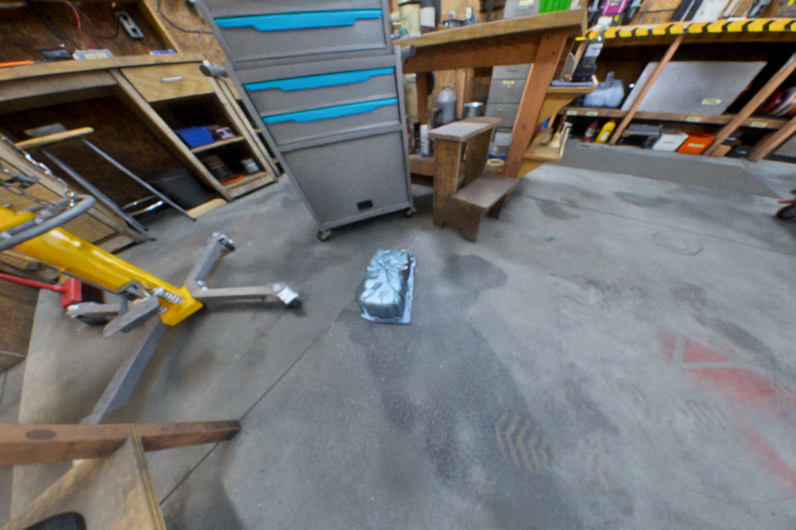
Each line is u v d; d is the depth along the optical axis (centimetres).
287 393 57.4
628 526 35.5
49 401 58.7
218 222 136.2
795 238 84.6
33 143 80.5
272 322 75.2
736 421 44.2
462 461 44.6
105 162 127.0
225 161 181.1
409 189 105.8
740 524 33.4
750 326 59.4
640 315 65.8
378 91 70.9
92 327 79.1
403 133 83.8
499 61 77.9
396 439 48.4
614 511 37.1
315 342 68.2
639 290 72.7
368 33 62.5
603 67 194.6
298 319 75.3
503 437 47.0
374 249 101.8
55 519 22.8
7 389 61.8
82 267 51.7
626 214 107.4
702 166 144.2
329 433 50.1
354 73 64.3
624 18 153.6
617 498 38.3
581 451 44.0
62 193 93.9
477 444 46.5
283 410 54.4
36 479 45.0
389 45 66.1
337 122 73.1
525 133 87.5
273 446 48.9
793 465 37.5
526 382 54.9
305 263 98.1
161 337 67.2
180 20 129.1
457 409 51.8
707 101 143.3
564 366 56.9
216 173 162.9
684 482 38.6
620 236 94.9
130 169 137.2
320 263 97.3
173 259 109.3
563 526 36.5
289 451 48.0
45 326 81.1
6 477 45.1
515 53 73.8
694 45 157.5
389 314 68.7
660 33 130.3
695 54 160.2
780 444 40.1
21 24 86.9
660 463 41.1
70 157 115.0
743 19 108.8
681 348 57.2
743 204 106.4
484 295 76.8
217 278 95.2
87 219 102.7
